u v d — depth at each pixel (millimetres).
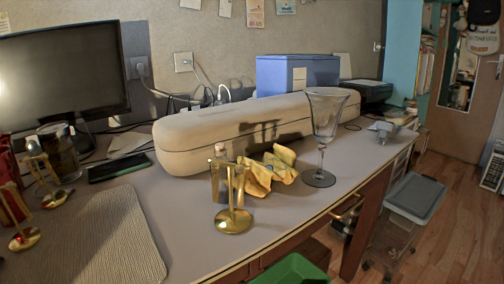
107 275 227
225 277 307
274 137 550
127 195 388
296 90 777
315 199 368
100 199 373
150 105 867
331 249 1095
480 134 1618
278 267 926
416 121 1207
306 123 607
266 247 286
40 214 320
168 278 234
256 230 309
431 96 1977
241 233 305
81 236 284
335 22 1335
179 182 435
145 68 800
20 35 427
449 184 1490
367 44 1632
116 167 476
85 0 611
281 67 739
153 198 385
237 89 1076
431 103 1994
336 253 1065
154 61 822
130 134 703
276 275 936
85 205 354
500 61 1329
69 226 301
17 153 591
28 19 527
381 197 705
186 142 421
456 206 1240
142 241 285
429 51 1364
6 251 234
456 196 1338
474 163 1707
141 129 756
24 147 628
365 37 1589
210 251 275
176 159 429
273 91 805
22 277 202
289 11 1094
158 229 312
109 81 607
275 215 337
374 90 1192
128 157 524
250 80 1102
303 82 786
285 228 309
